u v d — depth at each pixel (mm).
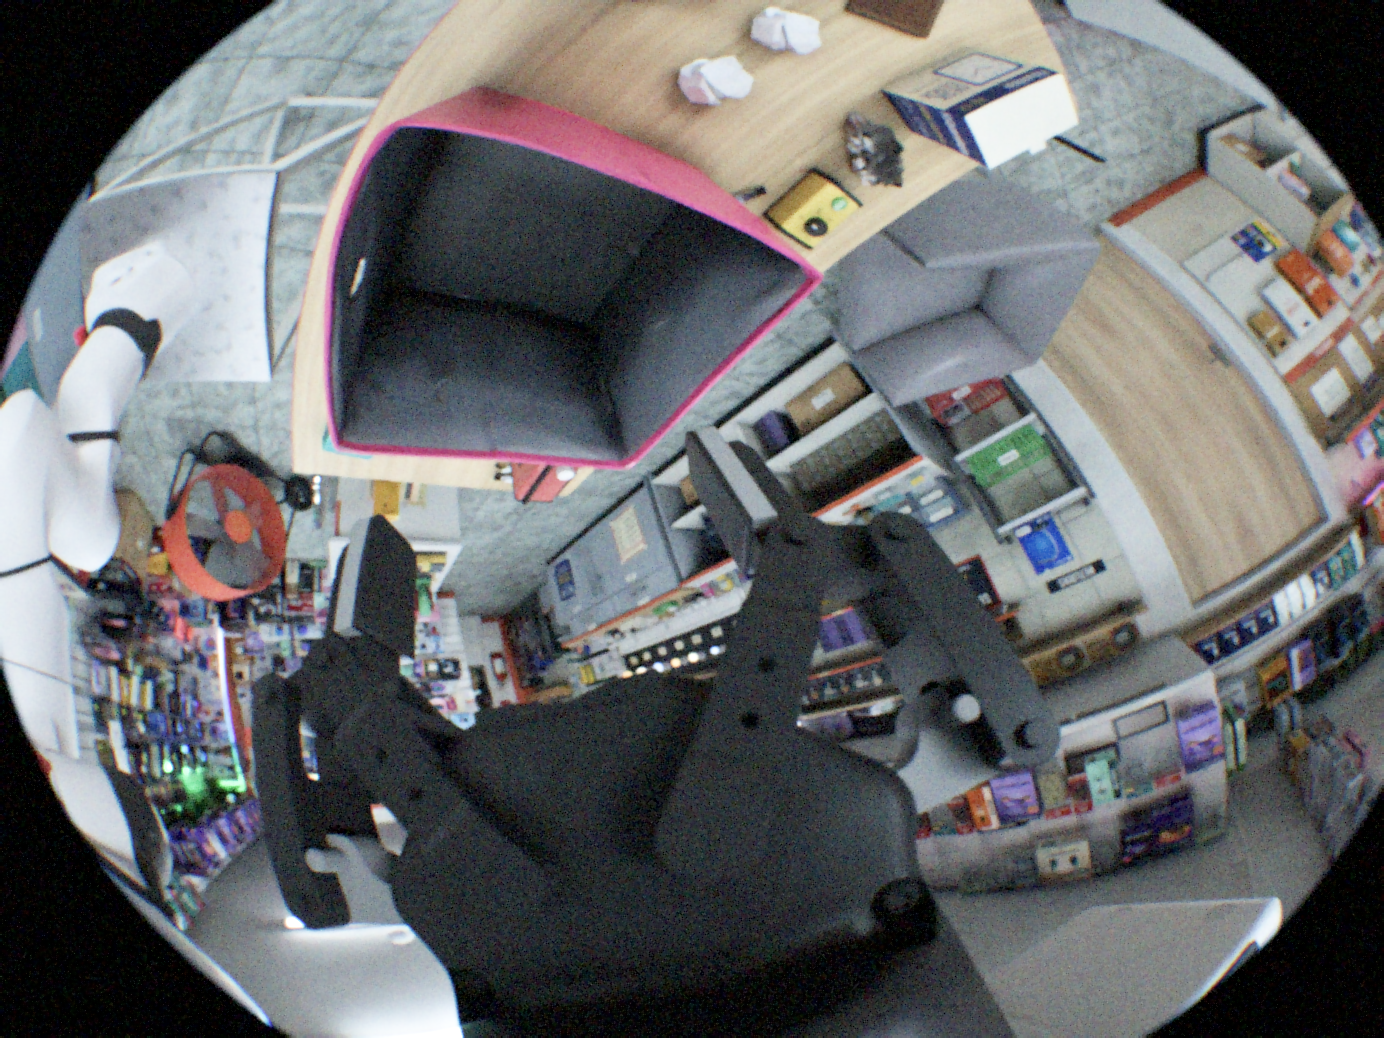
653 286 407
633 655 3598
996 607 1795
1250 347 861
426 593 1820
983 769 53
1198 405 1170
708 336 339
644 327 414
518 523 2911
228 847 674
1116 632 1267
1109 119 640
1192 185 780
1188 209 880
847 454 2041
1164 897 352
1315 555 622
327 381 196
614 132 283
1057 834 913
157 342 176
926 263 786
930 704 62
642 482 2876
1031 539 1464
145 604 953
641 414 414
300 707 55
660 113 275
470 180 277
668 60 212
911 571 73
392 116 173
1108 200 1142
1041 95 163
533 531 3108
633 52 195
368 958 435
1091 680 1286
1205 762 566
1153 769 751
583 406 436
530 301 457
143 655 971
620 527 2911
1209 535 1142
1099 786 806
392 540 92
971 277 1111
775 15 158
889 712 1917
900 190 419
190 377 306
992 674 58
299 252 712
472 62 154
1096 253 765
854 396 1996
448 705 3136
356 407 278
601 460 414
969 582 1897
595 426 433
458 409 341
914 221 831
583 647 3896
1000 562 1804
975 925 784
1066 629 1543
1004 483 1818
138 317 128
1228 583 1045
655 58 207
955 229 799
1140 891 463
